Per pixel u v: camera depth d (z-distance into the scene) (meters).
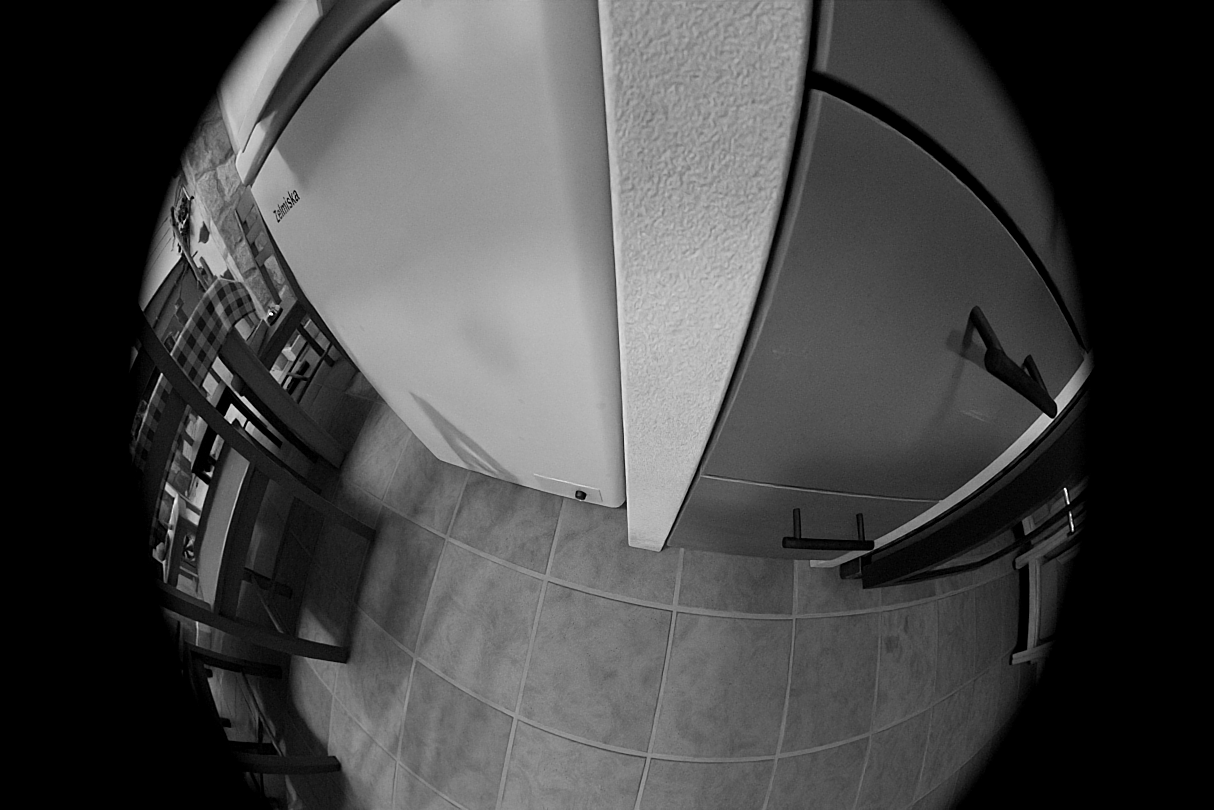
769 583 0.571
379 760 0.328
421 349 0.345
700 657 0.510
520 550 0.654
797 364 0.151
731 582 0.586
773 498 0.293
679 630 0.545
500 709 0.465
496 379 0.360
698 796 0.340
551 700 0.480
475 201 0.181
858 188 0.072
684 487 0.327
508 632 0.558
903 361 0.119
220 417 0.202
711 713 0.443
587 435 0.417
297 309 0.648
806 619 0.512
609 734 0.439
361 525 0.617
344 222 0.193
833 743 0.334
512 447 0.519
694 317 0.154
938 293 0.080
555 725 0.450
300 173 0.135
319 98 0.085
